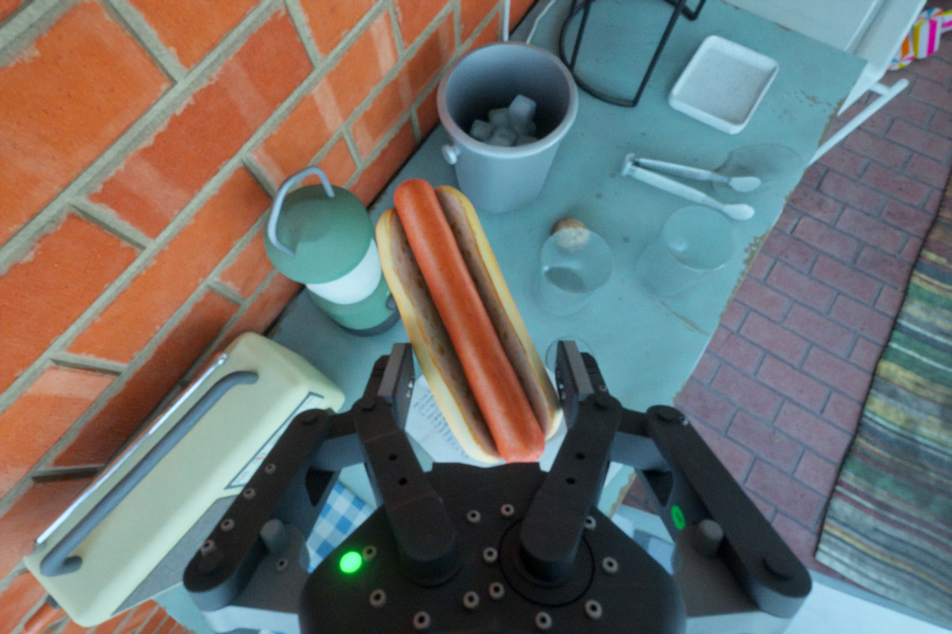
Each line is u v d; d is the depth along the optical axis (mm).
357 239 354
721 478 113
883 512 1253
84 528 318
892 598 1195
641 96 614
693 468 116
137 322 363
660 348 518
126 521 350
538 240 558
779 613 91
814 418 1329
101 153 272
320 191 361
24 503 372
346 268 353
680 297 535
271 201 418
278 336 529
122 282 335
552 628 84
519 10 638
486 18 577
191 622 450
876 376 1351
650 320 527
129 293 341
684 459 119
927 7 1733
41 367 318
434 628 85
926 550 1228
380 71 448
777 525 1252
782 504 1266
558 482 107
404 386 164
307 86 382
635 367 512
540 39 644
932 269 1440
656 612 86
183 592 457
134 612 652
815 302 1425
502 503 109
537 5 661
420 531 94
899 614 536
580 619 85
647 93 616
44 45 225
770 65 612
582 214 567
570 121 441
